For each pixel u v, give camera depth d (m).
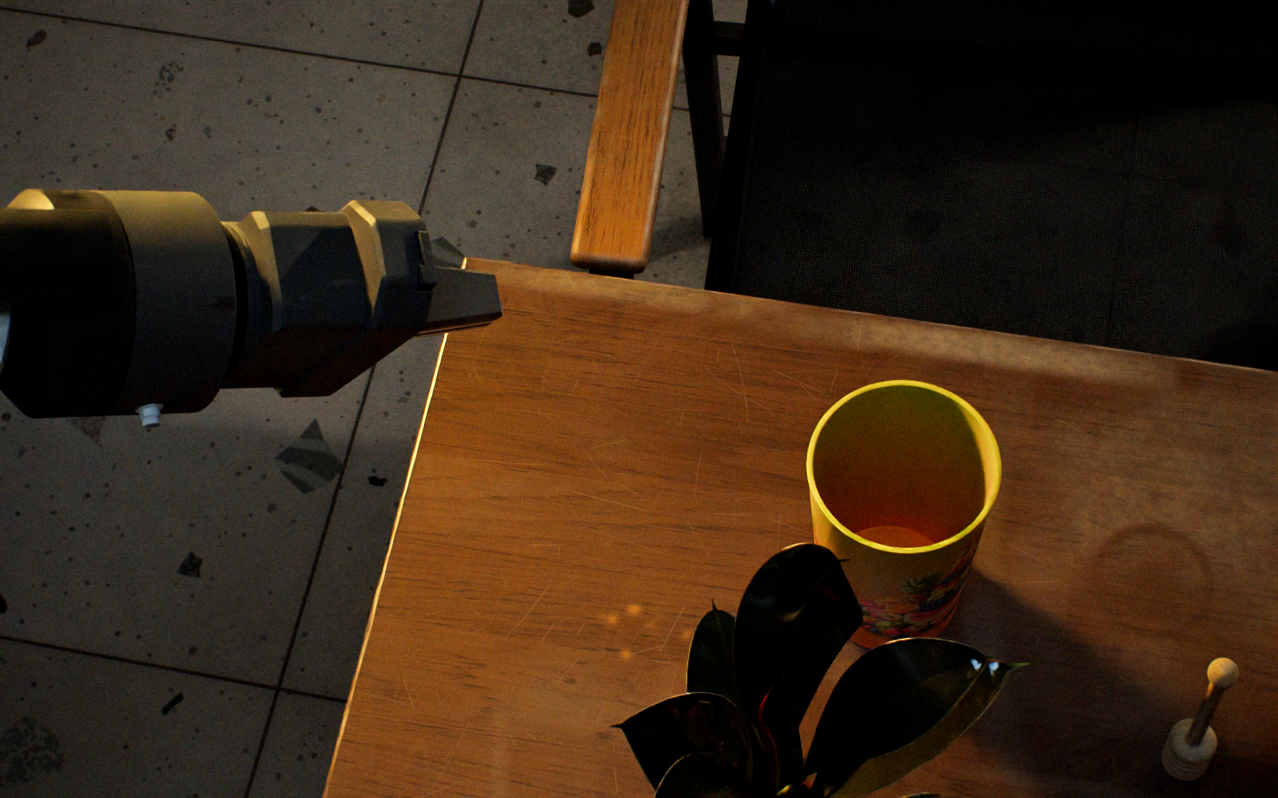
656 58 1.383
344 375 1.012
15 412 2.041
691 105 1.822
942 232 1.578
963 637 1.107
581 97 2.169
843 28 1.669
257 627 1.937
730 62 2.180
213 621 1.941
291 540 1.973
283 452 2.011
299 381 1.012
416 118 2.166
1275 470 1.140
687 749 0.796
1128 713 1.086
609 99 1.371
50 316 0.897
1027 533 1.131
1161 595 1.113
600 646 1.113
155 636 1.937
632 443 1.162
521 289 1.206
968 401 1.165
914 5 1.672
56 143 2.171
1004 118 1.629
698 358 1.183
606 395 1.175
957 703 0.767
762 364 1.180
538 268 1.212
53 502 1.999
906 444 1.069
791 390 1.172
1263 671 1.093
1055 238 1.574
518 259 2.091
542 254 2.092
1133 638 1.103
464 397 1.178
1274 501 1.133
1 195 2.146
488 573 1.133
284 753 1.885
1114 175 1.600
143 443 2.021
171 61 2.208
